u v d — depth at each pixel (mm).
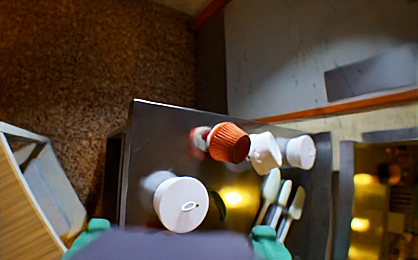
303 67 684
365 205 363
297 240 470
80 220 919
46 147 901
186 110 364
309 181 515
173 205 282
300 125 612
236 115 1037
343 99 532
